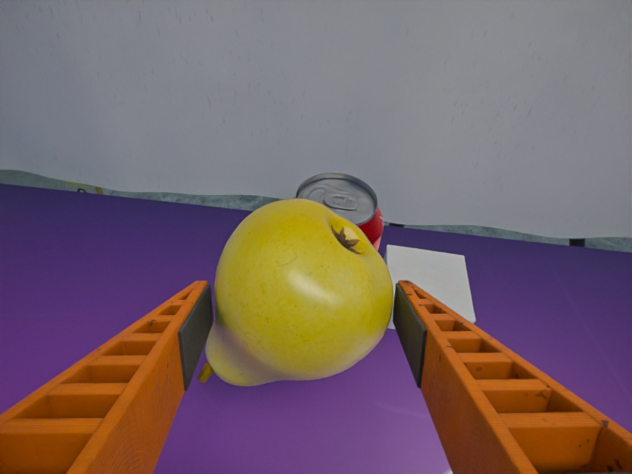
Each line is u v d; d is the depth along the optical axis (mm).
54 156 390
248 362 129
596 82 285
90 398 79
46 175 414
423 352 109
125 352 100
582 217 369
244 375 140
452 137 320
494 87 291
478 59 275
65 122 357
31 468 71
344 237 136
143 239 357
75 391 80
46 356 272
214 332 143
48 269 327
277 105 335
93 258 338
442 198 368
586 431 72
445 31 263
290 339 112
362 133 336
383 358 285
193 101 334
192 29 293
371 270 124
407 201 370
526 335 305
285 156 371
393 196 369
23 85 337
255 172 390
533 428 71
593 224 377
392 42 278
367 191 240
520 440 72
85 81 322
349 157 358
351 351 118
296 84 319
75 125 357
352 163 361
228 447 237
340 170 371
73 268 329
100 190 906
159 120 348
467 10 253
